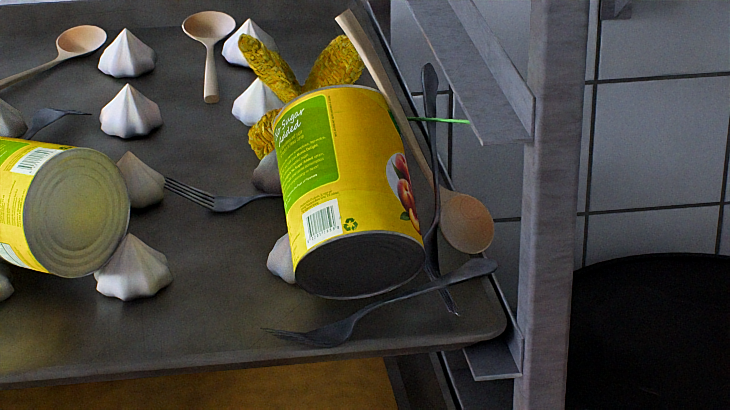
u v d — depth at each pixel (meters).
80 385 1.047
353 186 0.851
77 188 0.877
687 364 1.389
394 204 0.854
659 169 1.604
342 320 0.834
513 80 0.795
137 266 0.896
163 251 0.956
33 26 1.312
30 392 1.040
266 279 0.923
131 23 1.322
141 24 1.322
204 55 1.260
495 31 1.506
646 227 1.634
